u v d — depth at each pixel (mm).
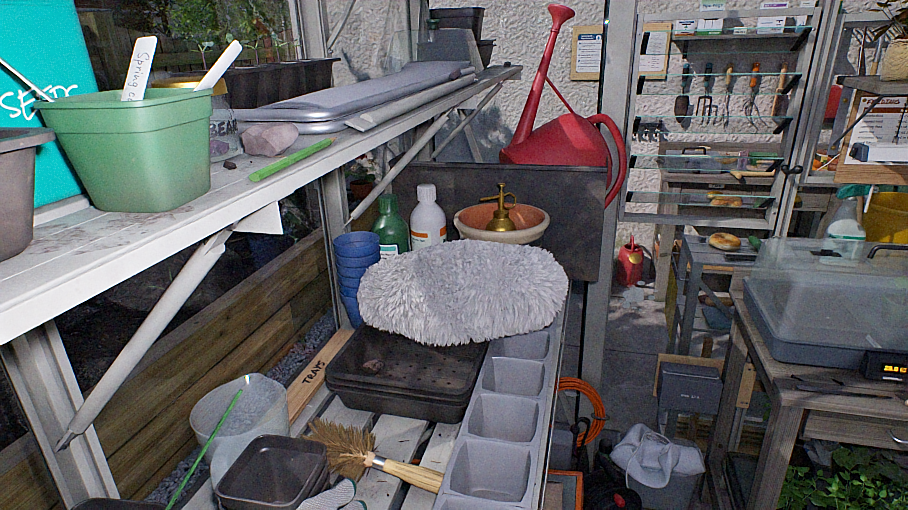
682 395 1671
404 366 937
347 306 1092
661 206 3261
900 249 1202
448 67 1073
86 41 2475
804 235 3115
